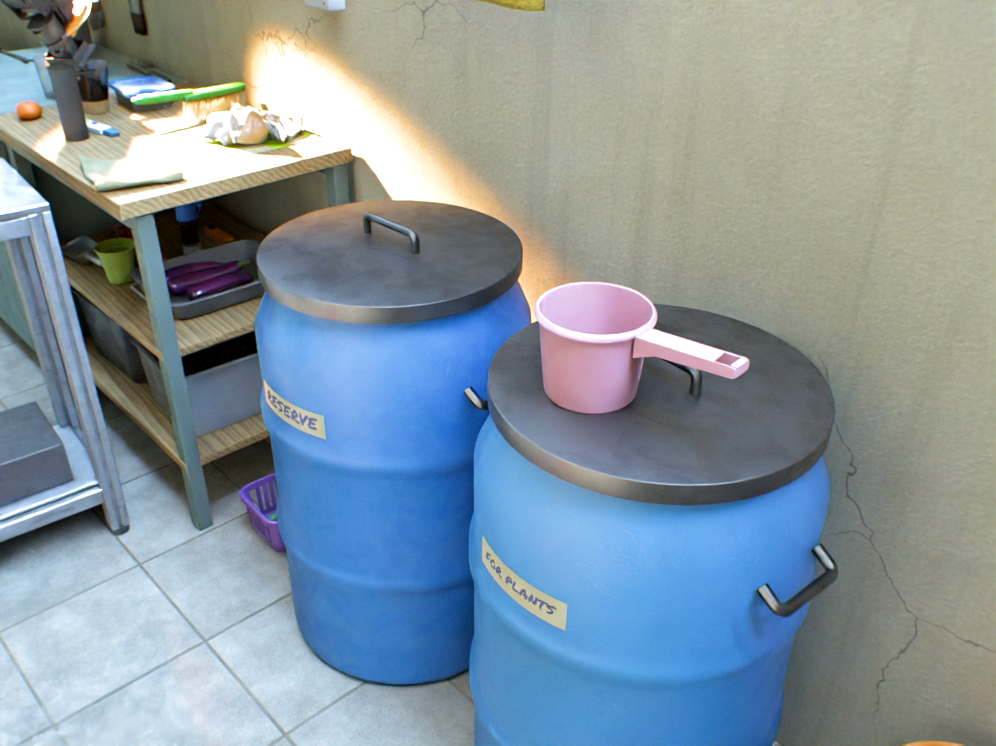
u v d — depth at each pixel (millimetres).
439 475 1517
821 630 1508
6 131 2069
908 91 1106
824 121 1198
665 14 1318
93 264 2267
